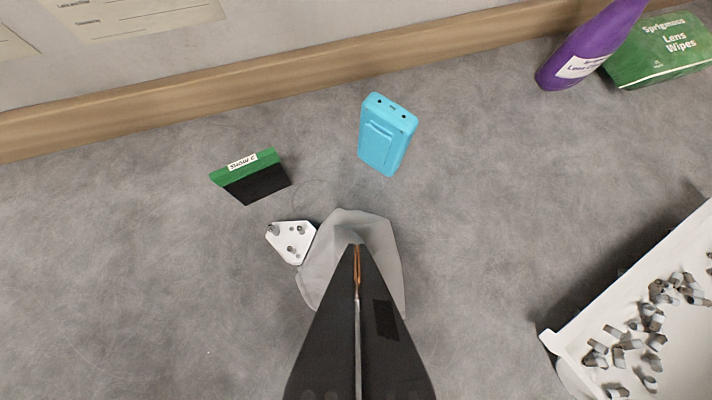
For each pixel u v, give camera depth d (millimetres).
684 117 460
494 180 407
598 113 454
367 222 367
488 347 338
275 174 338
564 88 456
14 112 325
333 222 360
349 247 182
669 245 338
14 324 320
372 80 451
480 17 410
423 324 342
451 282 359
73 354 314
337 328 119
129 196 372
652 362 319
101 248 350
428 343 336
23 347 314
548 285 365
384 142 301
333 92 440
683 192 417
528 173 414
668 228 391
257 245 361
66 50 292
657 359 322
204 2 291
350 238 236
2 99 318
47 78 312
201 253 355
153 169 386
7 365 308
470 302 353
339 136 416
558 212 397
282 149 405
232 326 331
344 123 424
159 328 326
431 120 433
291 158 401
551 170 417
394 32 393
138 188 376
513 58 480
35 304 327
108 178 379
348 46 381
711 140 449
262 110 423
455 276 362
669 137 446
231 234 364
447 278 361
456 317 347
